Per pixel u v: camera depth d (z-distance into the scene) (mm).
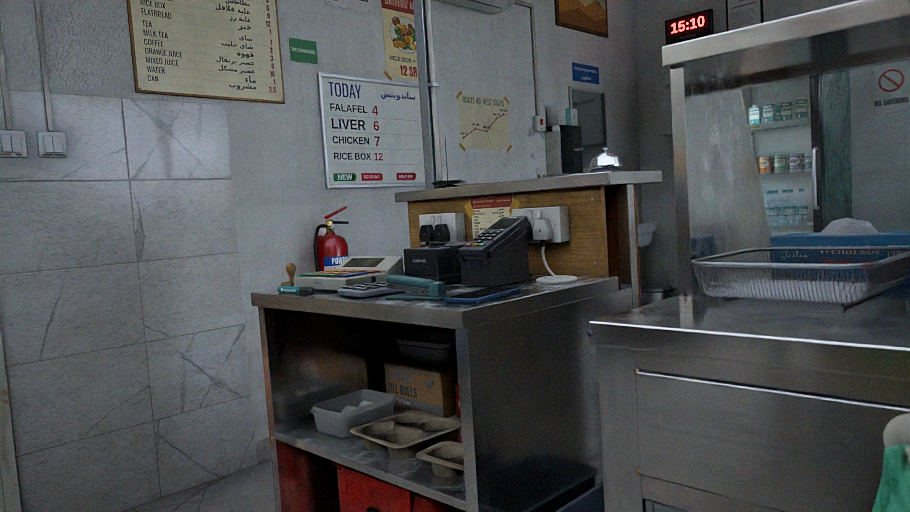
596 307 1474
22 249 2196
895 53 1139
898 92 3852
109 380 2388
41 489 2239
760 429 823
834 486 770
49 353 2253
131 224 2439
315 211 3000
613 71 4772
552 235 1594
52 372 2260
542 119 4114
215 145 2665
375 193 3243
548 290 1355
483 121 3791
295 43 2918
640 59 4963
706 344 855
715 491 872
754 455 831
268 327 1690
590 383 1459
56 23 2263
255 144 2789
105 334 2378
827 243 1199
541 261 1681
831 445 768
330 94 3039
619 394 968
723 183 1296
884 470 694
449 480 1374
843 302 926
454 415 1806
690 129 1148
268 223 2834
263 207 2817
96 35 2352
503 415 1252
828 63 1198
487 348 1219
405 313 1270
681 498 914
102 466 2373
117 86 2402
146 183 2476
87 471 2339
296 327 1778
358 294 1416
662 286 4742
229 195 2708
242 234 2749
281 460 1718
